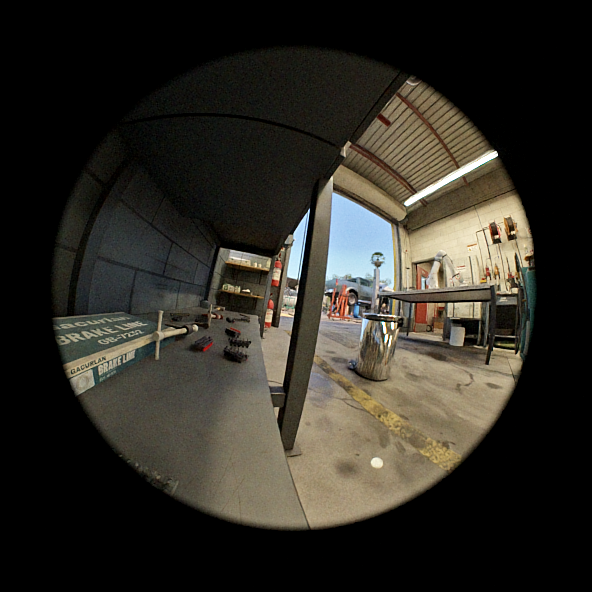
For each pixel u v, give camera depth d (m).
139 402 0.081
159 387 0.124
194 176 0.287
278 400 0.228
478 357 0.666
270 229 0.607
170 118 0.105
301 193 0.359
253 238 1.102
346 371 0.749
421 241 2.956
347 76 0.061
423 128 0.995
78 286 0.105
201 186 0.334
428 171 1.778
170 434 0.068
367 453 0.189
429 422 0.232
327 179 0.299
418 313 3.061
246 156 0.240
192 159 0.226
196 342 0.305
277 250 1.235
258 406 0.162
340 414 0.365
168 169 0.238
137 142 0.120
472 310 1.311
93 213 0.116
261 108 0.128
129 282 0.329
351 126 0.144
